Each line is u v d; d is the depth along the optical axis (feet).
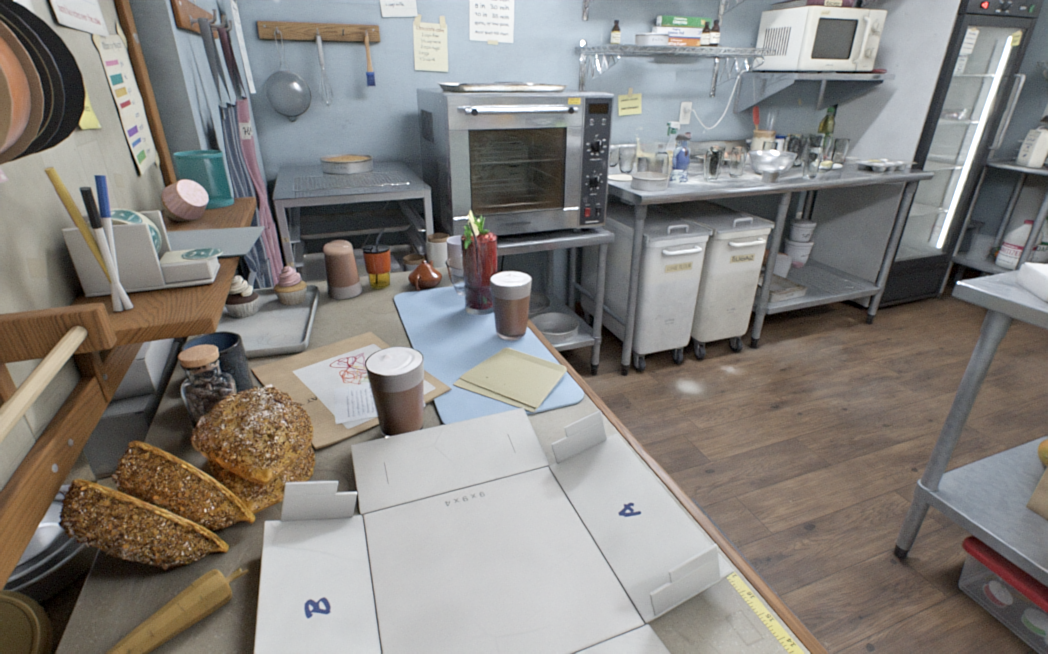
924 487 5.010
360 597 1.664
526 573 1.762
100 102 2.577
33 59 1.068
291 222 6.740
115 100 2.759
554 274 10.092
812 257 11.926
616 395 8.048
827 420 7.523
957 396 4.630
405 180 6.498
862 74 9.118
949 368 8.882
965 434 7.261
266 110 7.350
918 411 7.744
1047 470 4.615
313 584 1.664
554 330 8.478
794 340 9.753
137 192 2.899
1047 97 10.744
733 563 1.822
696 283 8.228
